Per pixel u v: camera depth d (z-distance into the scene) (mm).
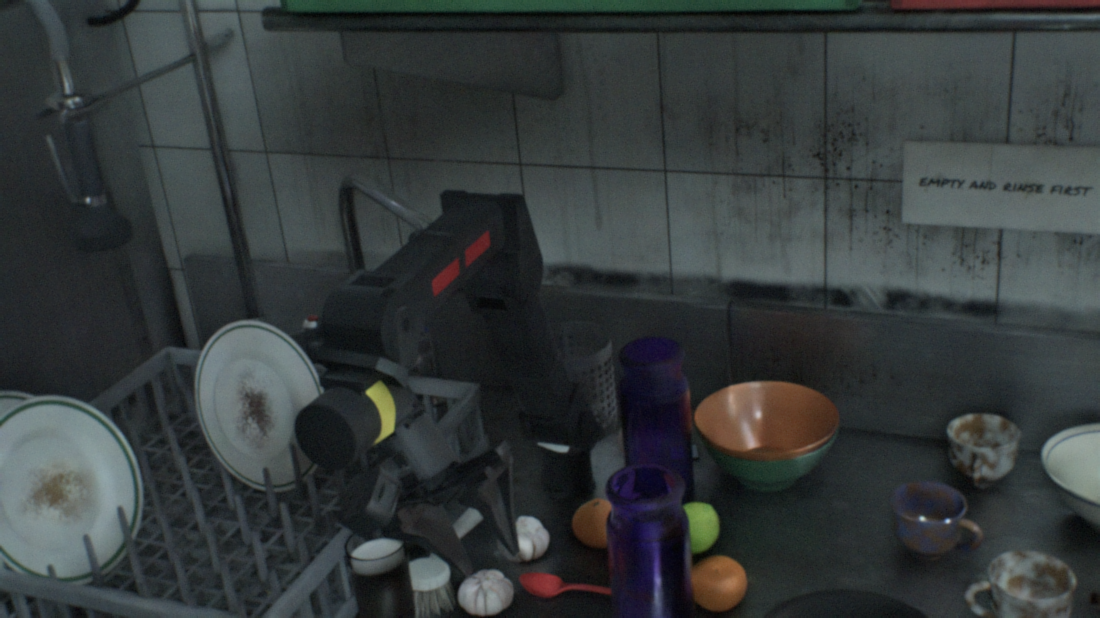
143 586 1363
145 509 1620
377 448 1141
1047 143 1424
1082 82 1383
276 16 1150
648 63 1565
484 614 1379
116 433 1569
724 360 1678
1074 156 1415
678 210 1635
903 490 1421
